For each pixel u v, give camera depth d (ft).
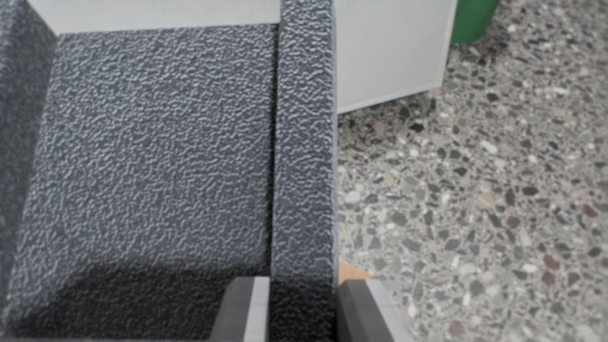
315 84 0.476
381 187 4.683
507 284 4.188
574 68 6.002
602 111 5.584
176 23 3.807
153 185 0.531
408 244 4.338
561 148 5.187
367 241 4.321
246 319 0.331
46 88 0.581
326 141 0.457
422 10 4.671
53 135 0.561
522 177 4.905
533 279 4.238
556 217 4.649
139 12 3.658
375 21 4.522
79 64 0.588
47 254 0.517
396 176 4.777
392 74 4.912
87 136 0.557
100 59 0.587
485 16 5.892
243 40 0.578
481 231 4.484
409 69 4.967
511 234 4.492
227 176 0.526
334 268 0.426
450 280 4.165
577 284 4.245
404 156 4.937
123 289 0.498
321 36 0.493
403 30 4.698
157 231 0.514
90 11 3.521
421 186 4.731
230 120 0.547
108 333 0.486
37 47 0.566
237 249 0.501
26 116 0.545
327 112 0.467
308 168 0.450
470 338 3.880
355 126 5.123
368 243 4.310
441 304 4.029
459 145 5.089
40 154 0.555
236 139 0.539
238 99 0.554
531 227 4.557
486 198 4.712
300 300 0.414
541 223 4.593
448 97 5.505
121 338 0.483
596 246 4.494
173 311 0.487
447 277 4.179
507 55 6.041
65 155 0.551
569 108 5.567
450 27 4.904
